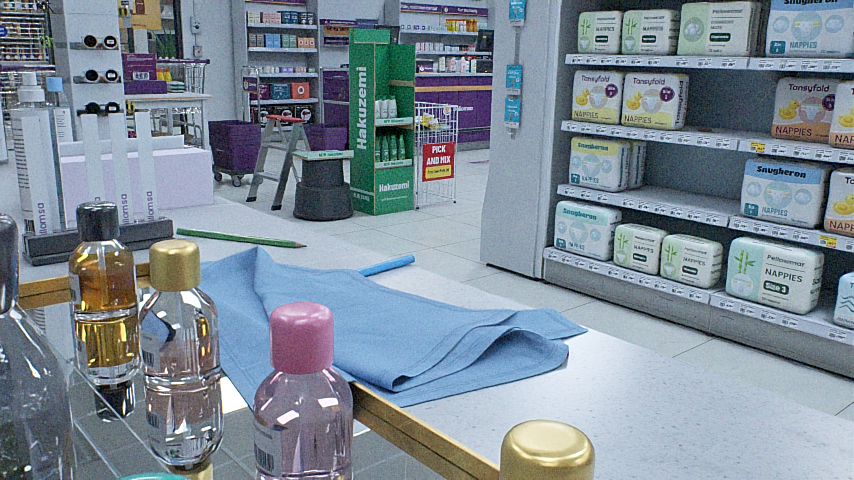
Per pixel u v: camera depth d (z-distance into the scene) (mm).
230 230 908
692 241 3098
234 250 819
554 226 3858
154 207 835
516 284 3727
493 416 457
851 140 2633
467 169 7330
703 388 501
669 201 3295
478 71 8629
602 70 3427
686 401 481
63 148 981
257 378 472
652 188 3608
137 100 5281
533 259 3756
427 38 10694
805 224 2803
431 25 10694
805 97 2853
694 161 3510
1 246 245
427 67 8035
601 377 515
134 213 989
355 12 9931
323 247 838
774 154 2818
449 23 10715
